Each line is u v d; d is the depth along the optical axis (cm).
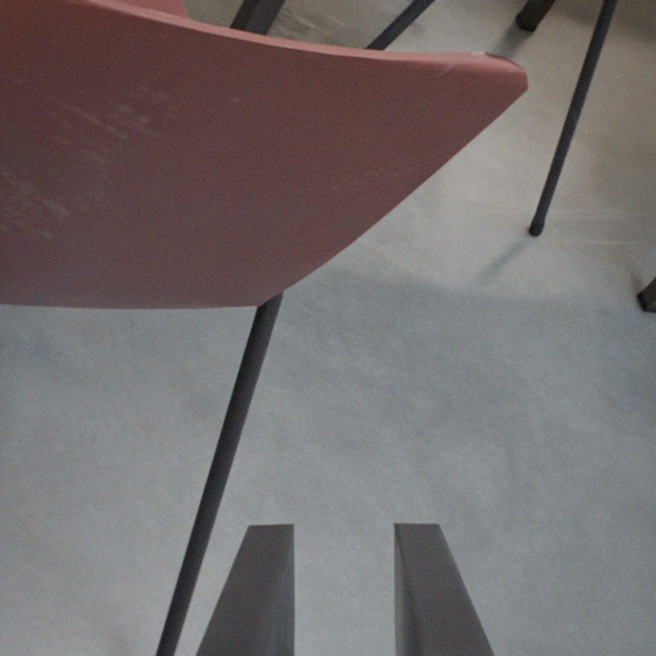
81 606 137.0
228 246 90.6
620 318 206.6
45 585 136.7
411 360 180.5
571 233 214.5
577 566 171.0
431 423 174.9
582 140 232.7
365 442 167.8
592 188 225.0
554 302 201.8
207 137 76.1
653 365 203.2
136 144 75.7
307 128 77.4
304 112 75.5
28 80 69.0
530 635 160.7
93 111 72.1
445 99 78.4
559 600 166.2
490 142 220.0
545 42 247.5
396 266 190.8
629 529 179.3
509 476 175.4
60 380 153.0
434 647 9.0
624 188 229.4
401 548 12.6
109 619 137.5
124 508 146.4
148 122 73.7
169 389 159.2
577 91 187.2
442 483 169.4
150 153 76.8
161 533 146.5
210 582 145.5
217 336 167.6
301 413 166.1
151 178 79.4
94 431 150.8
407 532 13.4
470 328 189.7
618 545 176.5
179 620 129.8
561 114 234.8
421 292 189.8
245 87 71.9
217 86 71.4
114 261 88.9
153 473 150.9
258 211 86.5
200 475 153.6
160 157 77.3
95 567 140.4
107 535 143.4
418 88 76.1
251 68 70.3
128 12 64.9
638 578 174.5
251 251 92.5
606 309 206.4
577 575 170.0
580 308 203.7
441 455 172.3
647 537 179.9
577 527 175.2
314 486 160.0
